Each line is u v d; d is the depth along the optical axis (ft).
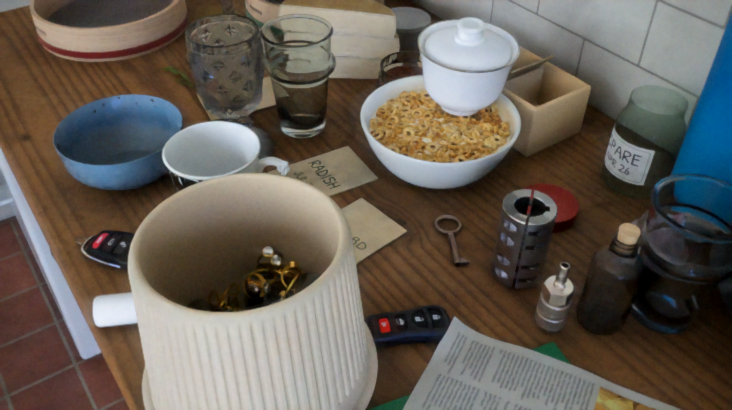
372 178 2.335
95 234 2.135
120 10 3.245
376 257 2.066
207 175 2.167
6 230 6.453
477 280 1.997
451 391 1.700
